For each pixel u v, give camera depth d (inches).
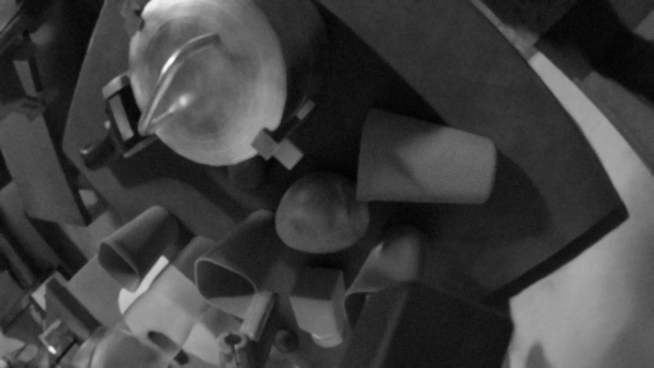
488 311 2.28
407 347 2.12
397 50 11.24
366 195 11.13
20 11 7.51
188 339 24.65
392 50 11.29
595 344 9.14
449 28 10.37
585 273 11.87
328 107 12.91
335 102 12.74
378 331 2.27
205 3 8.15
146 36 9.03
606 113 26.60
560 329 11.11
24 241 111.71
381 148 10.42
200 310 24.96
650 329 7.38
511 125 11.05
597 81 32.40
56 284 33.31
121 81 13.35
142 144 14.49
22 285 102.94
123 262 16.87
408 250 12.35
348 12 11.14
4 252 98.30
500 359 2.14
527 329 12.66
